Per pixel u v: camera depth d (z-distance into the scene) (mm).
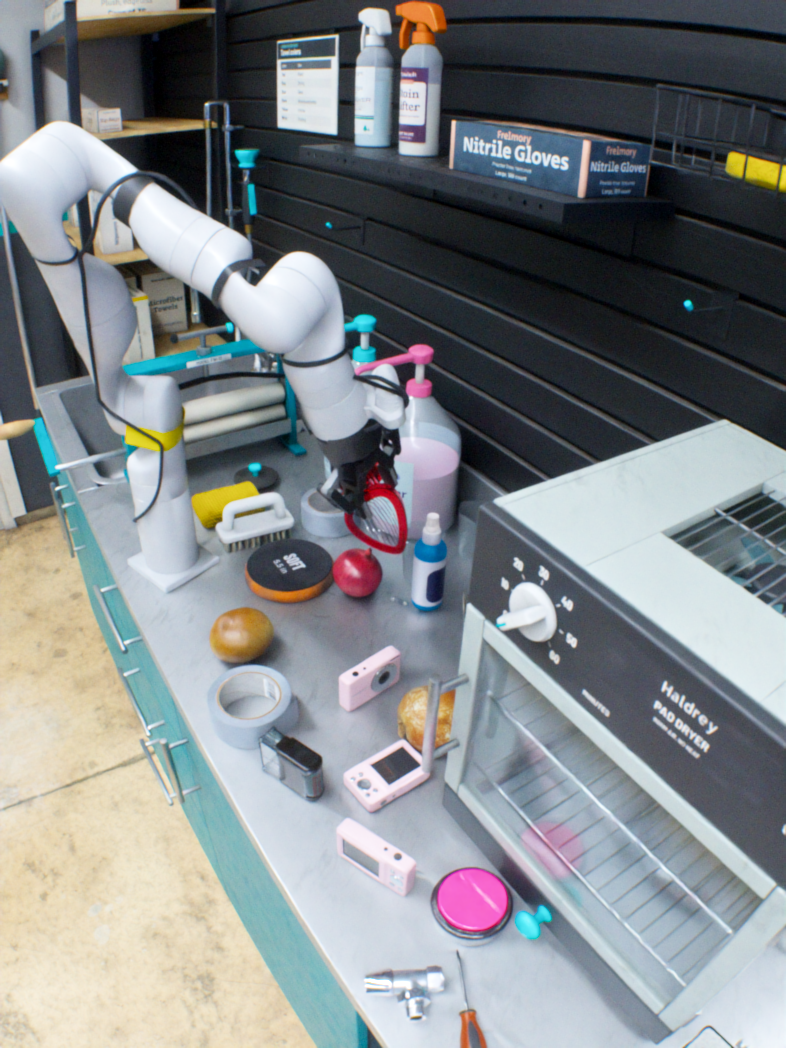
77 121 1563
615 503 603
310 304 673
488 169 839
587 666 531
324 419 784
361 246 1434
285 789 859
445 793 812
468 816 779
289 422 1516
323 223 1537
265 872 885
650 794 505
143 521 1125
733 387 817
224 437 1446
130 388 1014
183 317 2295
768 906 421
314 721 952
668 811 492
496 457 1264
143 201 666
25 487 2774
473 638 661
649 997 567
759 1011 603
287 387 1486
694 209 781
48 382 2624
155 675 1209
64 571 2606
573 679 550
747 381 797
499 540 583
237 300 661
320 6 1281
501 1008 633
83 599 2480
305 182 1551
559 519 580
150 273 2163
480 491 1307
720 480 643
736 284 768
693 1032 594
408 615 1137
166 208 663
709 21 660
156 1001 1353
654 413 936
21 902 1513
